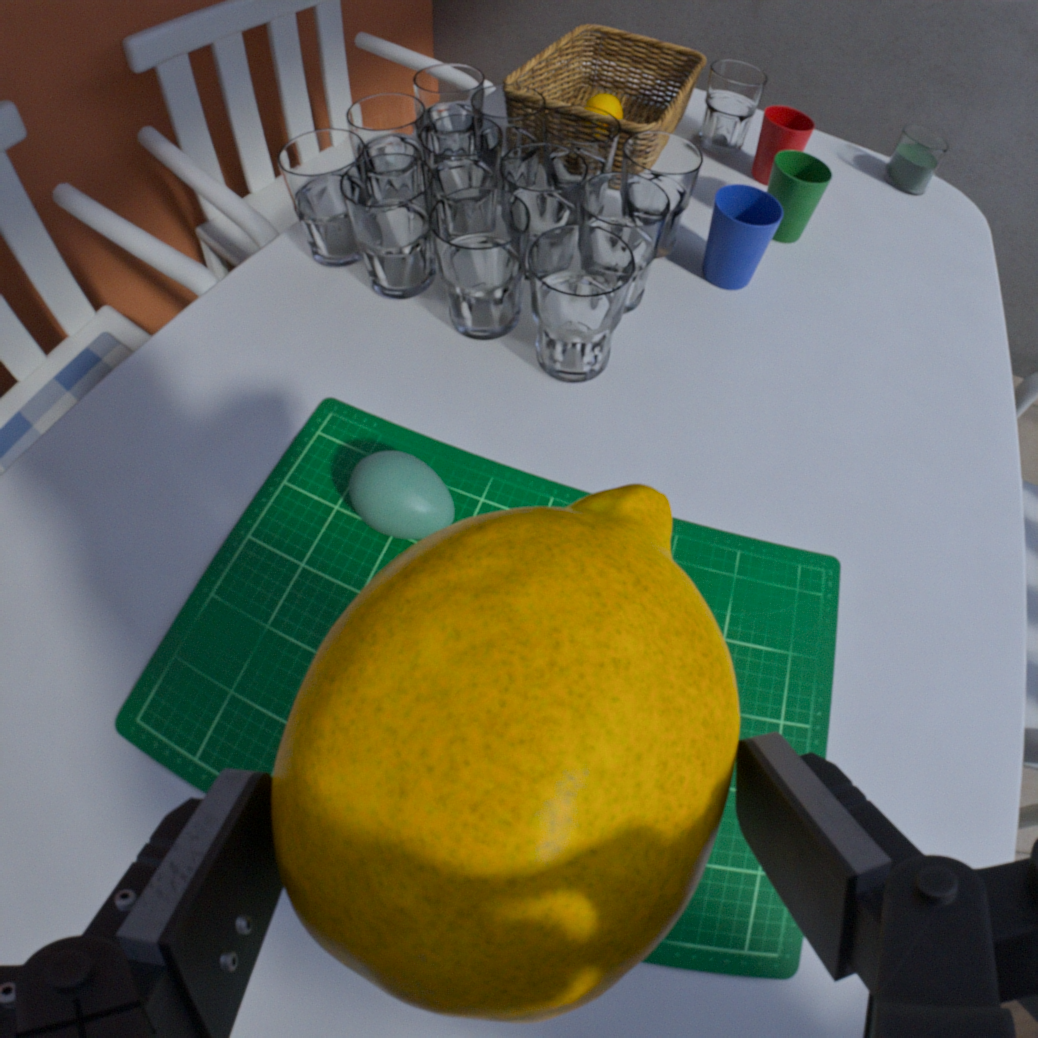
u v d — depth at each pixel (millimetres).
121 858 154
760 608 380
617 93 941
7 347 543
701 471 464
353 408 432
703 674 75
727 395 530
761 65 1381
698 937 209
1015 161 1292
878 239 776
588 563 80
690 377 537
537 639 66
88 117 738
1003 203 1364
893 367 597
